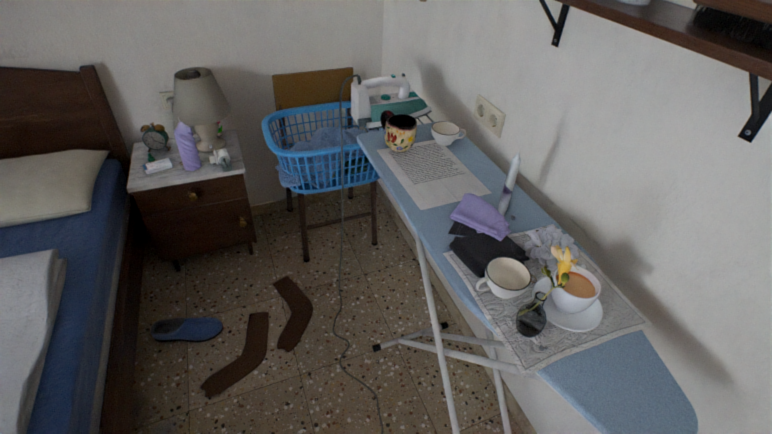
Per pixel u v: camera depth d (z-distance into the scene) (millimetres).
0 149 1604
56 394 967
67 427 926
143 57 1644
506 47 1145
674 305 819
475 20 1254
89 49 1560
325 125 2138
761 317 674
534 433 1380
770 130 613
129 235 1638
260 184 2203
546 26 992
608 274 963
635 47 790
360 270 2010
